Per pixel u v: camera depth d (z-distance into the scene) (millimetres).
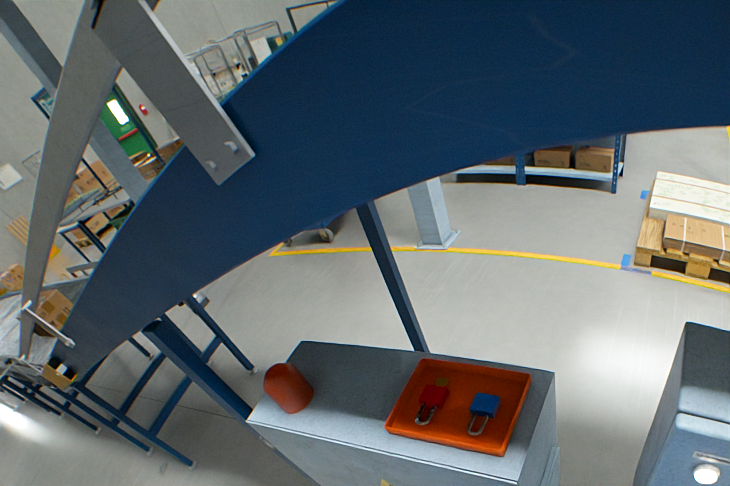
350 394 619
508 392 606
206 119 155
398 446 570
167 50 111
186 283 329
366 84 148
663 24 107
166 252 284
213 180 207
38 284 386
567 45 124
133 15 90
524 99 152
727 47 109
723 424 331
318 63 135
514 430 578
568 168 2646
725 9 95
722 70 119
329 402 613
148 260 296
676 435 343
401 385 623
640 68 128
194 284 330
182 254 286
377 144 184
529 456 584
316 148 187
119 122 4156
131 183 1879
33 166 3150
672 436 349
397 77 145
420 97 156
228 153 177
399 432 565
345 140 182
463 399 602
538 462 670
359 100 157
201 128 160
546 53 129
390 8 111
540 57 131
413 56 134
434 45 129
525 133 171
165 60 116
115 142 1611
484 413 576
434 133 176
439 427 580
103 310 408
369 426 588
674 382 396
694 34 108
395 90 152
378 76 144
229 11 4781
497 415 587
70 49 107
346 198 224
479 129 171
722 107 135
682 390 347
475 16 115
